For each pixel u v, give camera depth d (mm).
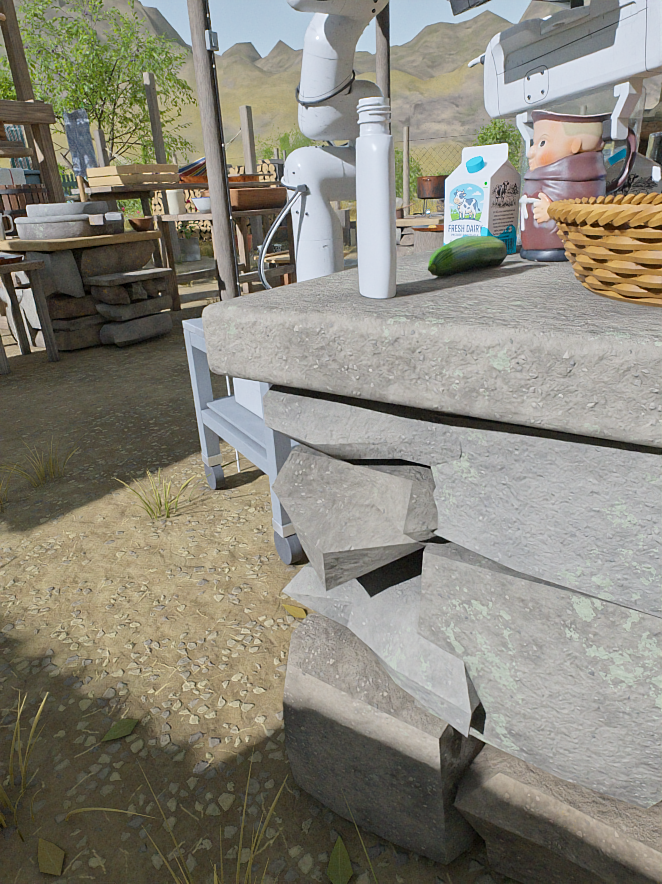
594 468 355
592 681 398
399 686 562
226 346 457
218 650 889
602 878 472
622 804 475
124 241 2810
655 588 354
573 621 402
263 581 1042
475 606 458
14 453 1645
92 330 2784
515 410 343
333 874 586
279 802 662
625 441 319
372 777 581
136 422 1827
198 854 614
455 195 650
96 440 1704
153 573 1081
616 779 436
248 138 6859
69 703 808
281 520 1037
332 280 547
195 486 1400
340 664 582
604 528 365
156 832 637
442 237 4239
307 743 619
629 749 408
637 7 481
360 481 506
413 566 561
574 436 355
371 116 404
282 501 537
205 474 1399
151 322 2836
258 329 432
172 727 763
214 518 1256
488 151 636
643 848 443
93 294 2699
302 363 420
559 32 544
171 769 707
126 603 1004
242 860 606
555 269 541
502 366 338
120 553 1148
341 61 927
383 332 375
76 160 6723
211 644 901
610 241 355
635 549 355
